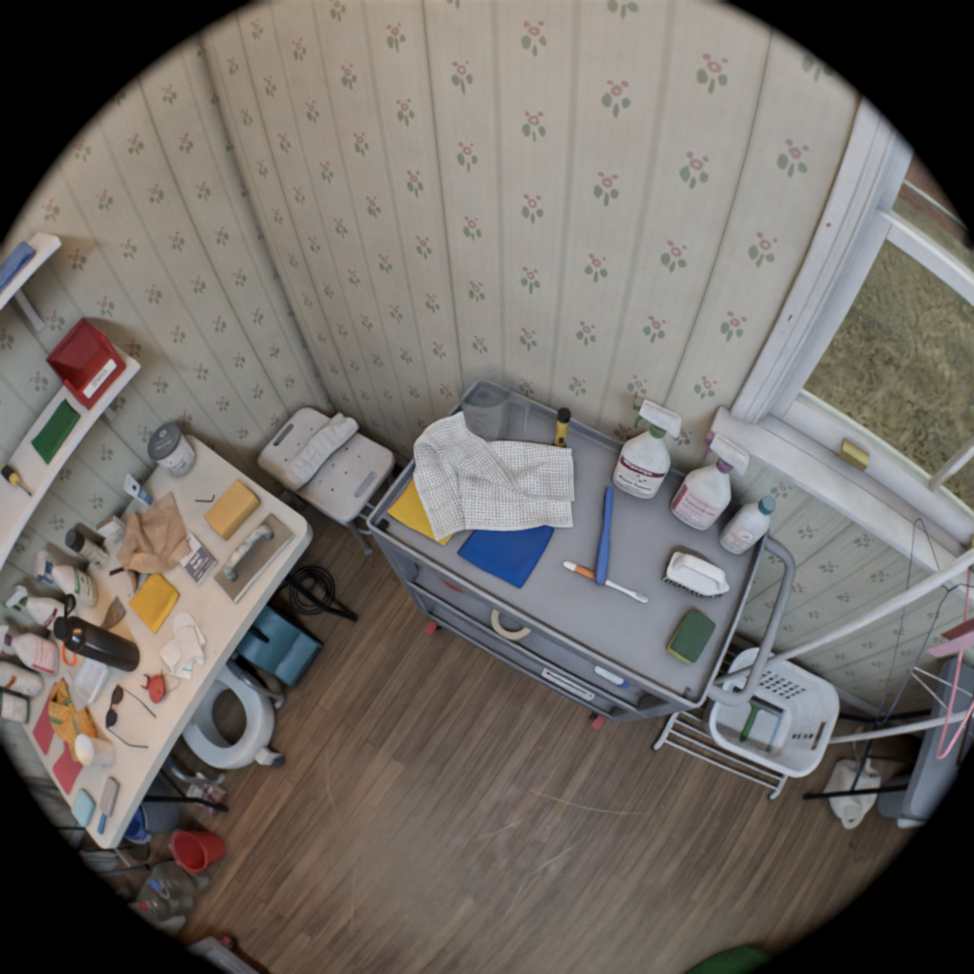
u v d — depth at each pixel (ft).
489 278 3.157
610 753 5.017
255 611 3.553
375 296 4.000
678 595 3.148
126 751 2.847
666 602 3.130
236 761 4.494
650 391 3.202
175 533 3.756
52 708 2.768
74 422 2.529
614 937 3.805
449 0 1.434
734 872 4.062
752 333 2.339
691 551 3.290
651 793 4.737
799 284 1.866
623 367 3.170
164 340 3.657
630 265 2.471
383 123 2.365
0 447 2.362
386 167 2.692
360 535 5.792
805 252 1.751
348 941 3.821
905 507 2.493
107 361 2.561
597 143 1.920
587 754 5.030
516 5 1.365
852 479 2.612
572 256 2.642
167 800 3.572
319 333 5.084
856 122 1.025
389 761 5.052
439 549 3.370
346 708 5.355
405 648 5.703
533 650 4.090
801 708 4.655
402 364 4.704
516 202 2.503
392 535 3.428
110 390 2.669
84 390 2.469
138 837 3.615
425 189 2.728
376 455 5.477
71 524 3.384
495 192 2.509
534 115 1.936
